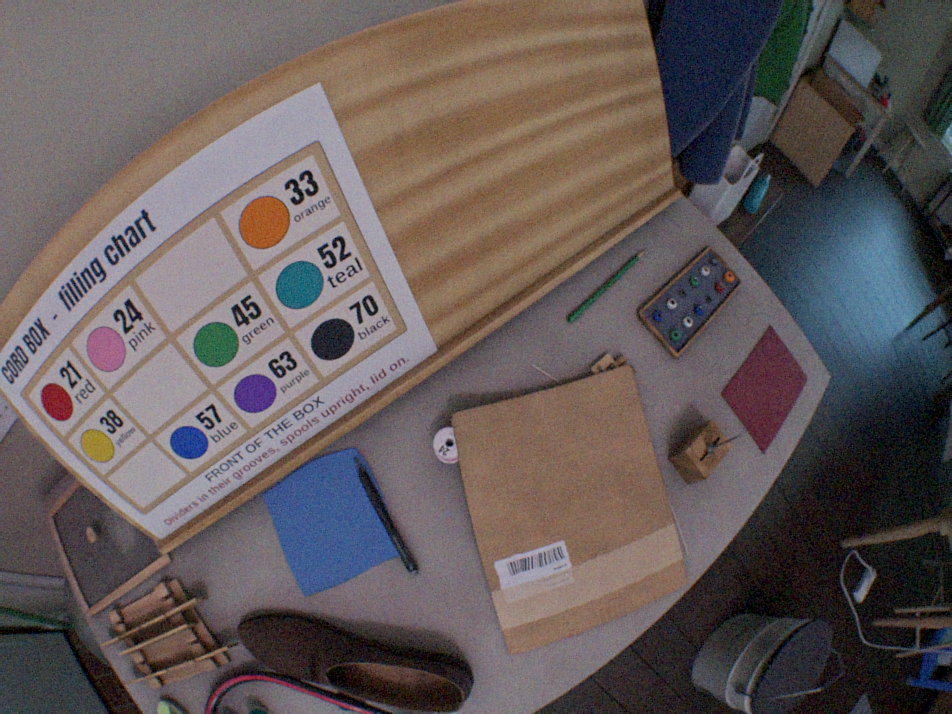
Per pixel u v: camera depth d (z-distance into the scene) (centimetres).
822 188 173.5
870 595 79.1
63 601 65.6
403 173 36.7
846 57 120.7
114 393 29.3
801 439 116.5
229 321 33.9
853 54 113.3
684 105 54.5
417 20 29.7
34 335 21.9
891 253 157.9
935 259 163.2
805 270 147.0
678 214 59.3
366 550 41.3
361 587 39.5
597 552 40.5
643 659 90.6
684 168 68.2
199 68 24.6
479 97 36.6
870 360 127.8
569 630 36.8
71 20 11.3
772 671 52.3
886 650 57.9
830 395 122.5
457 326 48.2
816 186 171.0
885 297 143.0
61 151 19.1
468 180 40.5
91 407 28.1
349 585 39.6
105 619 32.5
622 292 53.6
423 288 43.6
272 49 28.0
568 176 46.8
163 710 26.2
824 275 146.4
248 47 26.3
